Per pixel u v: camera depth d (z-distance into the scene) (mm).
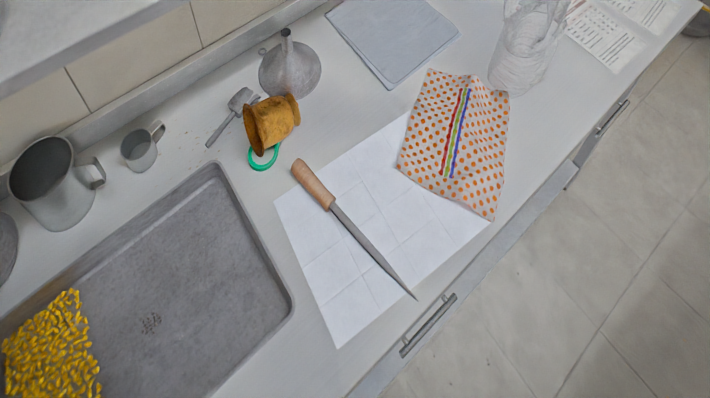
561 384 1346
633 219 1643
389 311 710
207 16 964
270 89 976
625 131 1875
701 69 2068
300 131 922
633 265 1545
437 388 1344
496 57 1032
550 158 868
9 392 668
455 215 804
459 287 1377
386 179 850
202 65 998
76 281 747
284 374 661
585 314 1455
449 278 738
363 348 679
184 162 888
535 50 1042
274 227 801
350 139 907
